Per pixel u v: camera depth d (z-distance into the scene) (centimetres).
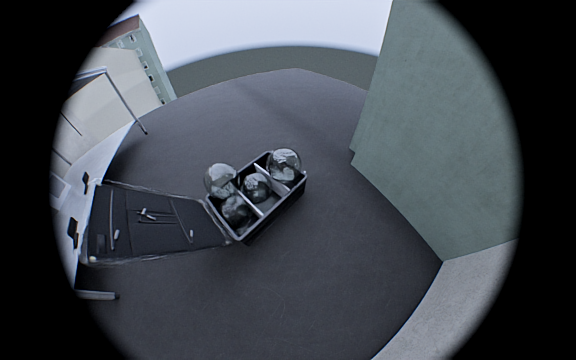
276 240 58.0
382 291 42.3
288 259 53.1
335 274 48.6
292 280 48.2
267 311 41.2
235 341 33.8
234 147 96.2
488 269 18.8
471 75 16.4
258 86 187.8
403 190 56.6
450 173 34.0
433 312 26.3
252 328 37.2
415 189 50.4
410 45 26.1
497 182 19.4
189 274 47.9
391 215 61.9
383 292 42.0
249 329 36.9
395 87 39.4
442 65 21.9
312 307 41.8
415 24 20.6
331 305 41.7
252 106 138.9
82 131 99.7
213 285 46.2
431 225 47.1
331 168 81.5
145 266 47.2
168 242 25.9
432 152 38.0
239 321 38.6
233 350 31.6
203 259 52.3
